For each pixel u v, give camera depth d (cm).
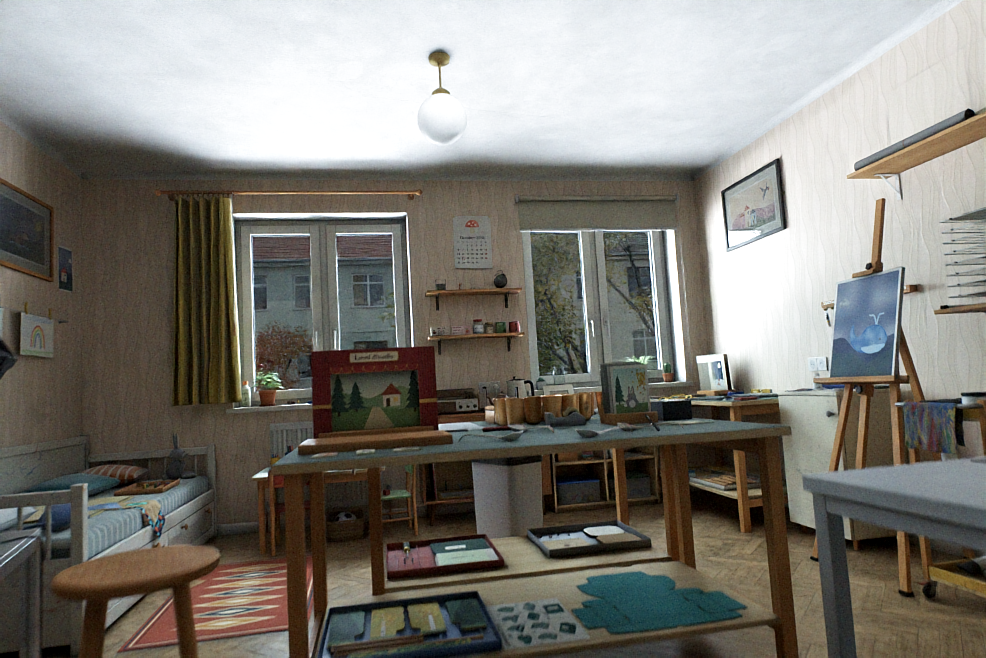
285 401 475.4
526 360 491.0
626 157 477.9
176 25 278.5
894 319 273.7
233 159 437.3
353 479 393.4
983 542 84.8
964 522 86.3
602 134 430.3
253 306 478.0
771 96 385.7
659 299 534.8
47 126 370.2
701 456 509.1
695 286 522.5
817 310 388.9
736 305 475.9
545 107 383.0
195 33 285.4
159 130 384.2
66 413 410.4
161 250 451.1
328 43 299.7
